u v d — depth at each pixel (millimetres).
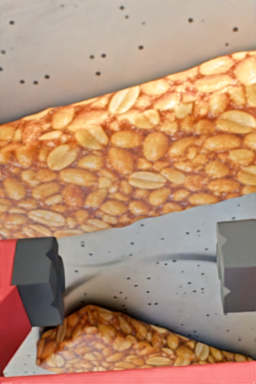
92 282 260
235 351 313
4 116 188
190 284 264
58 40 168
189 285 264
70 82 179
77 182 191
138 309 279
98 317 267
